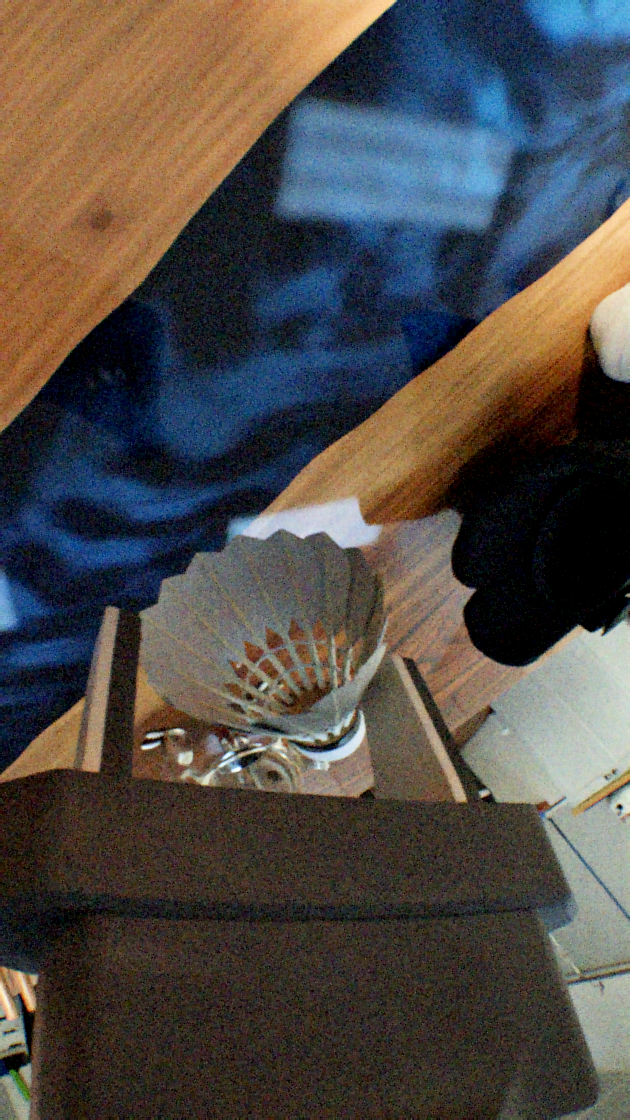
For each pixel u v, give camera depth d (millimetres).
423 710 154
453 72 147
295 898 85
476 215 192
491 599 334
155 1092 57
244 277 175
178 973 72
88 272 152
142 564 251
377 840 100
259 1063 64
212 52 120
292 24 121
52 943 74
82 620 259
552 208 202
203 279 170
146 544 243
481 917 95
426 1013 77
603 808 3408
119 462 207
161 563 256
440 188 178
